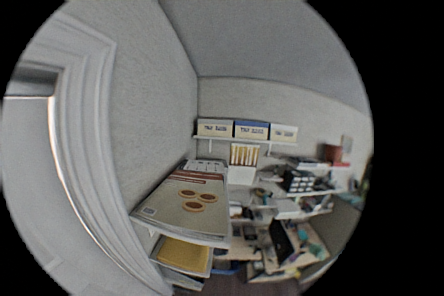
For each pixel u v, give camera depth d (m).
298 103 0.612
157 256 0.253
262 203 0.710
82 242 0.094
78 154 0.099
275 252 0.486
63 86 0.065
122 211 0.165
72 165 0.090
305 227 0.613
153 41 0.215
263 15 0.151
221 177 0.372
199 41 0.392
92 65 0.091
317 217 0.550
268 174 0.780
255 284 0.483
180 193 0.280
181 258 0.251
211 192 0.283
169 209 0.215
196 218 0.190
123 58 0.148
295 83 0.549
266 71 0.552
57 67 0.050
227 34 0.314
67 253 0.057
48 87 0.061
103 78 0.113
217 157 0.963
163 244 0.308
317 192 0.464
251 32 0.261
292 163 0.599
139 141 0.241
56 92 0.064
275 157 0.785
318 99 0.504
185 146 0.635
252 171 0.876
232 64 0.579
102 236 0.116
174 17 0.237
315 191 0.486
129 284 0.152
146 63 0.216
